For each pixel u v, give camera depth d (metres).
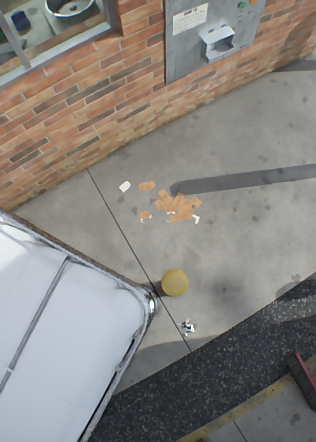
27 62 1.427
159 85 2.106
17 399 1.208
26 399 1.208
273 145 2.642
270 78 2.770
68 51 1.504
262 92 2.741
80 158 2.417
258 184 2.578
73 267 1.377
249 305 2.397
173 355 2.331
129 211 2.543
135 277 2.445
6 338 1.258
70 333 1.264
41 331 1.265
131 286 1.266
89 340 1.259
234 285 2.427
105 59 1.617
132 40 1.590
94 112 1.995
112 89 1.883
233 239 2.494
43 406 1.203
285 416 2.218
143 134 2.623
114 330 1.280
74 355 1.247
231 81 2.570
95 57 1.565
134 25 1.497
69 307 1.285
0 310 1.281
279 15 2.007
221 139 2.654
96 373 1.254
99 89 1.818
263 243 2.486
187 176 2.594
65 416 1.206
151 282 2.437
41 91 1.571
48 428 1.186
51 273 1.322
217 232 2.506
